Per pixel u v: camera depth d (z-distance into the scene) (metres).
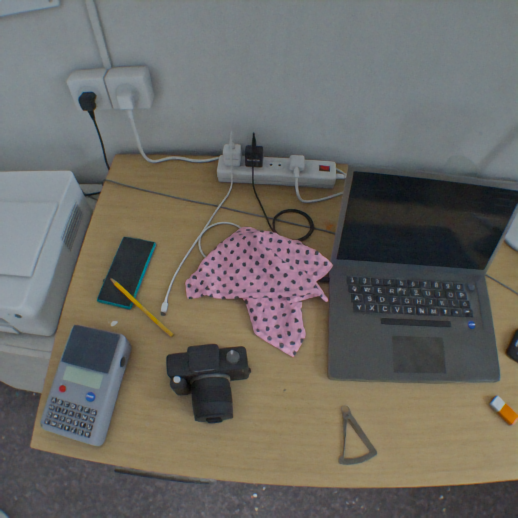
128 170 0.949
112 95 0.781
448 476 0.617
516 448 0.632
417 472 0.624
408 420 0.669
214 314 0.771
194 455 0.645
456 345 0.719
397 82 0.749
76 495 1.230
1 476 1.242
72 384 0.653
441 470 0.623
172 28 0.682
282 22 0.661
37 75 0.773
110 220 0.878
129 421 0.671
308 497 1.245
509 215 0.675
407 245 0.750
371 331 0.736
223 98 0.828
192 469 0.634
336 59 0.720
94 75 0.749
